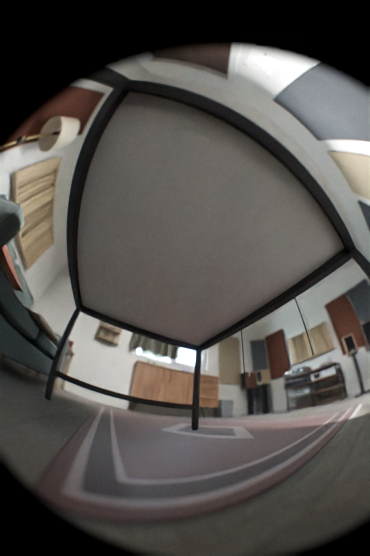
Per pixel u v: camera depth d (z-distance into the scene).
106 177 0.306
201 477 0.202
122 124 0.162
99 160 0.245
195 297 0.817
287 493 0.103
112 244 0.533
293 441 0.433
